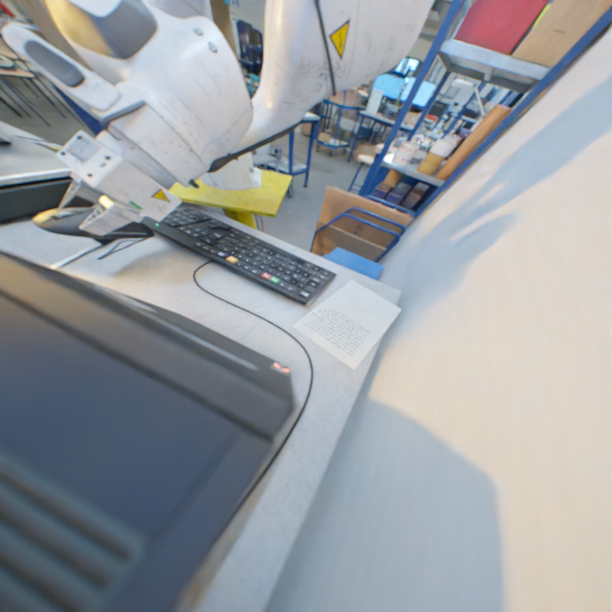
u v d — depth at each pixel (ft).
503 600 0.216
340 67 0.618
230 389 0.219
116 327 0.237
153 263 0.937
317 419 0.662
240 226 1.268
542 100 1.762
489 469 0.303
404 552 0.321
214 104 0.542
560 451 0.255
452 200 2.091
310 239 5.820
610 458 0.221
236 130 0.639
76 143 0.552
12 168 0.866
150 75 0.475
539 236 0.570
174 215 1.079
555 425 0.276
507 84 2.683
